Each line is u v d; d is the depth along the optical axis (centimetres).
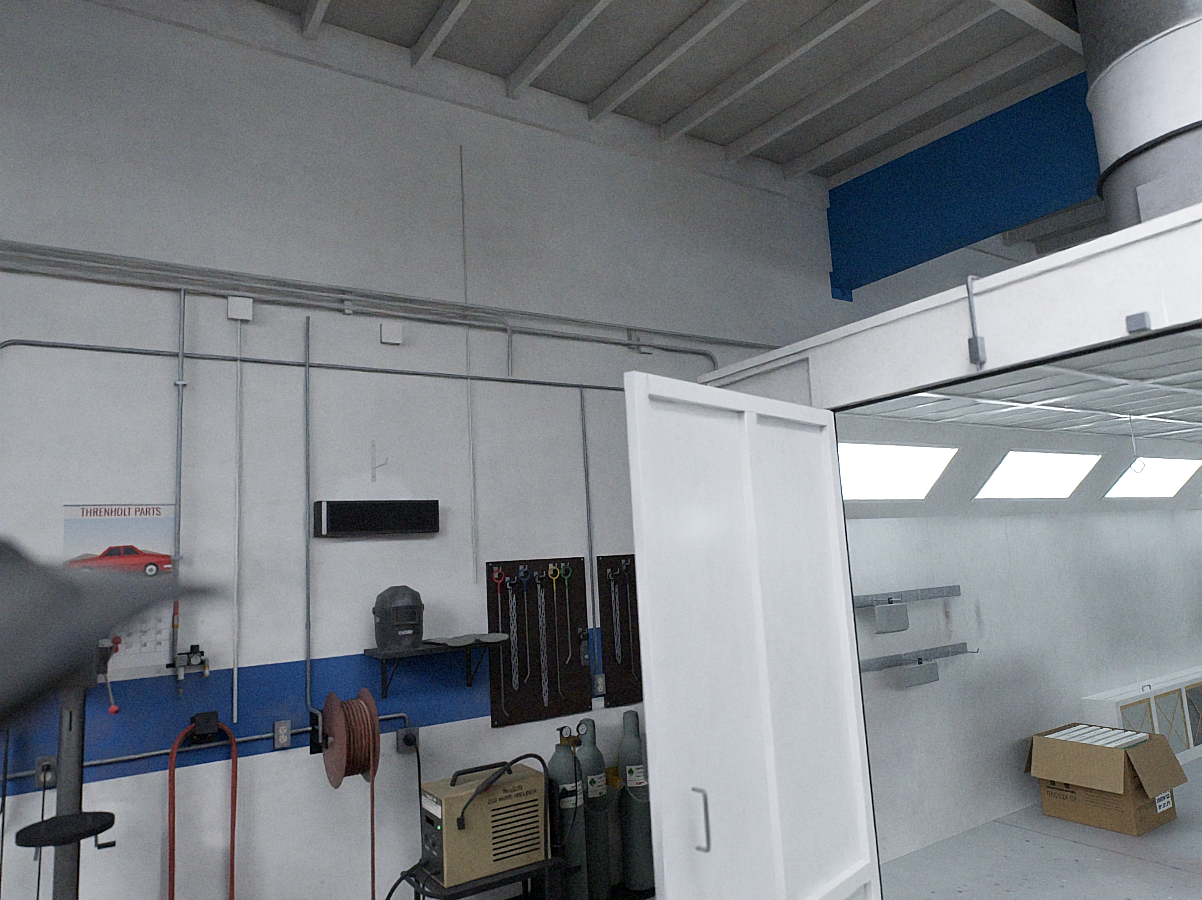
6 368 333.1
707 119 544.1
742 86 482.4
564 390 481.6
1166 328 255.3
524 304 475.4
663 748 248.1
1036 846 472.2
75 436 342.7
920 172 570.9
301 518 388.0
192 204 382.6
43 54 357.9
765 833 288.1
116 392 353.5
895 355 338.1
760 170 601.2
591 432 487.7
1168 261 253.0
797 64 480.6
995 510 569.3
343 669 388.0
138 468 353.7
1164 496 696.9
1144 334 261.6
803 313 610.0
